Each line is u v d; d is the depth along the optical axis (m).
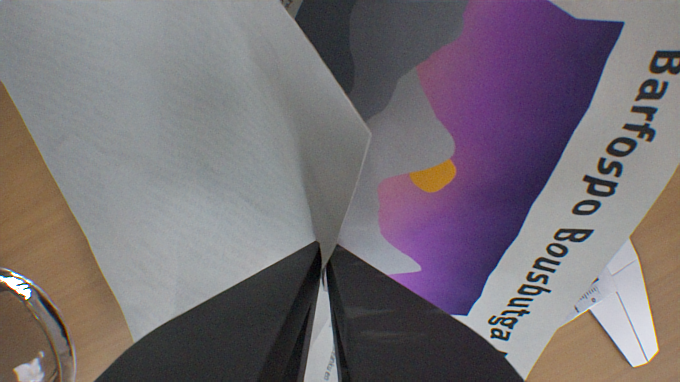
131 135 0.133
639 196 0.115
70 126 0.136
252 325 0.078
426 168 0.118
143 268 0.147
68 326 0.181
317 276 0.122
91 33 0.115
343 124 0.068
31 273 0.179
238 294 0.090
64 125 0.136
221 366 0.066
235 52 0.097
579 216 0.120
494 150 0.113
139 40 0.113
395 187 0.123
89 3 0.110
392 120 0.115
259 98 0.100
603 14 0.093
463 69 0.105
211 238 0.142
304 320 0.109
